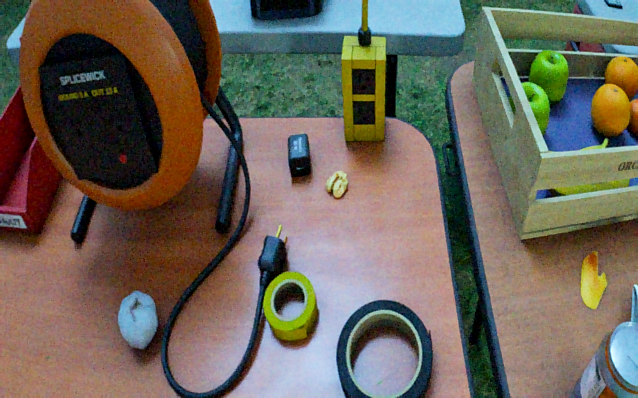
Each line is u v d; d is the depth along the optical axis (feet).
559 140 2.335
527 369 1.492
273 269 1.386
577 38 2.622
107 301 1.106
